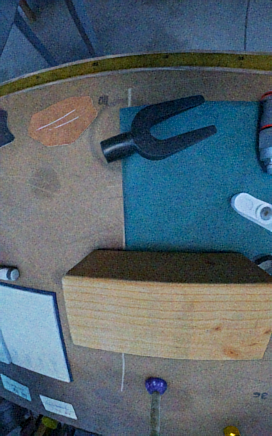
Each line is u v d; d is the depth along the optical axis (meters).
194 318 0.134
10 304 0.282
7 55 1.042
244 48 0.788
